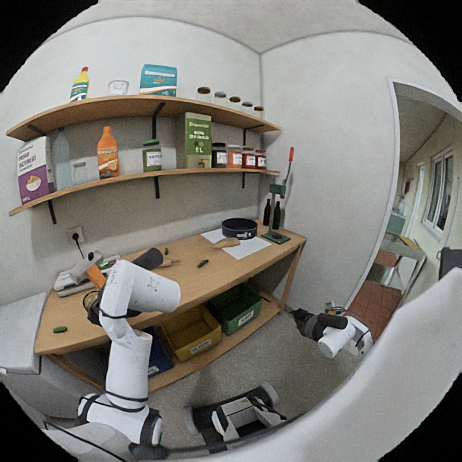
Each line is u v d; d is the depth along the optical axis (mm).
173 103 517
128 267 188
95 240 672
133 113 526
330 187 850
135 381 132
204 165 675
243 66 756
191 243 962
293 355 978
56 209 470
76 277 192
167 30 321
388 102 316
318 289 1100
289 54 591
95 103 305
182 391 715
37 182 287
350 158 677
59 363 220
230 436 160
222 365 942
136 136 628
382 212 606
